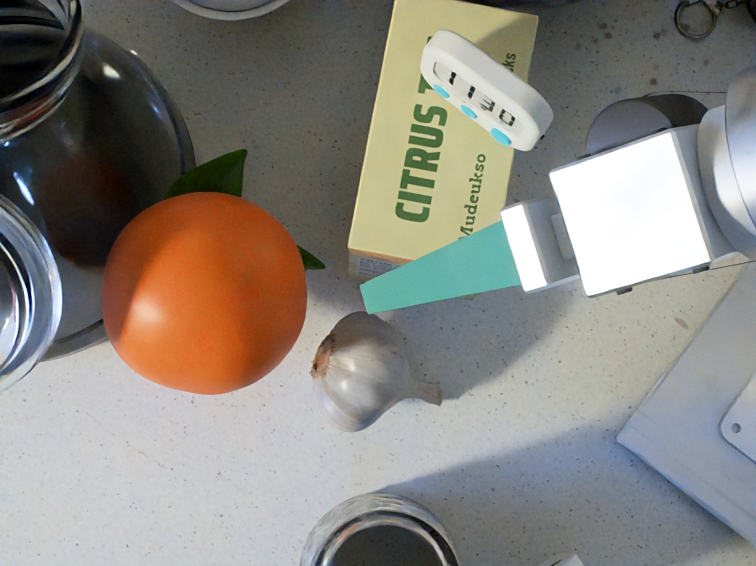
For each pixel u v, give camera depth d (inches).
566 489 30.55
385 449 30.60
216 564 30.18
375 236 27.26
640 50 31.99
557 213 21.58
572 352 30.98
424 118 27.61
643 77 31.90
